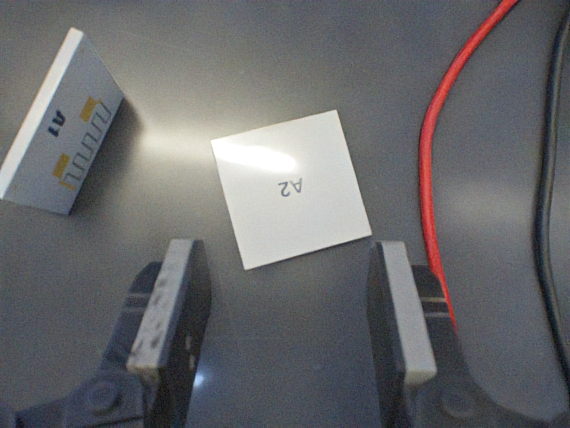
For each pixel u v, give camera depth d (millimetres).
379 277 102
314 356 145
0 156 140
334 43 154
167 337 87
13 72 142
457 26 159
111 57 146
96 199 142
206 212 145
